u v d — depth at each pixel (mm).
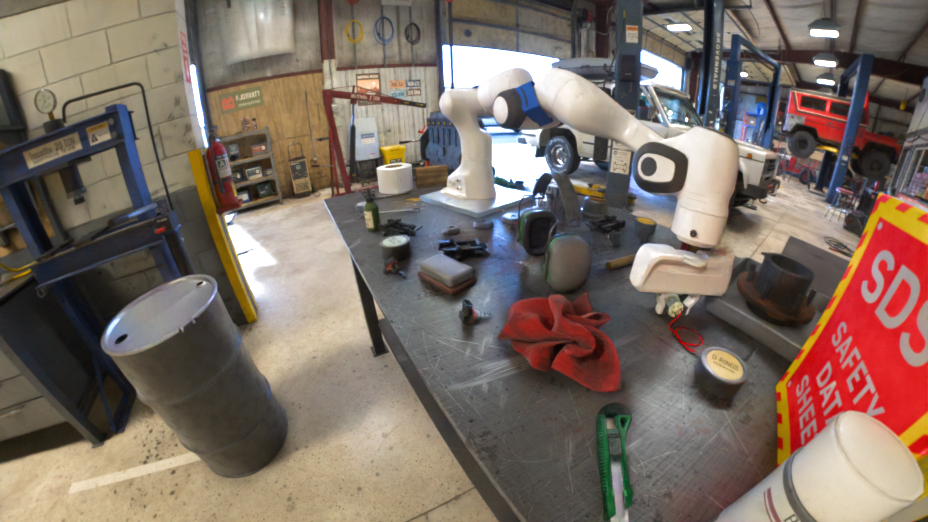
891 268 136
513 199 1065
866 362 143
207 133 3699
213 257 1564
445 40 5053
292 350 1636
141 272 1320
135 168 890
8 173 504
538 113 655
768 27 5283
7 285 602
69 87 723
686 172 388
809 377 233
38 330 709
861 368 147
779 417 266
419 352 452
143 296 831
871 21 2766
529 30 5743
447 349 456
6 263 730
